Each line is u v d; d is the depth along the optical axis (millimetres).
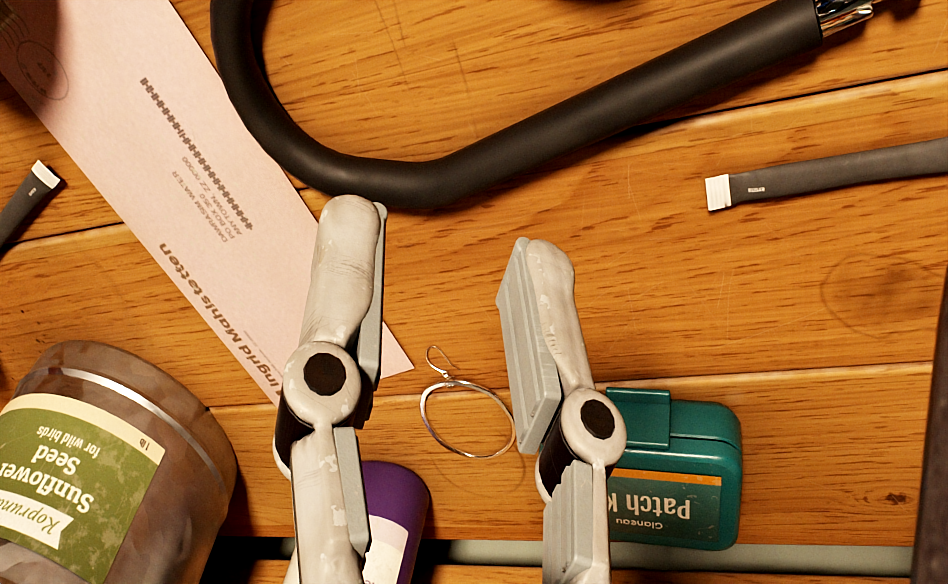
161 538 423
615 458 132
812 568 475
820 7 236
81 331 450
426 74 296
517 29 277
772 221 301
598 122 273
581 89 285
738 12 256
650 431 354
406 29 287
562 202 318
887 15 246
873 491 380
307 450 115
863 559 468
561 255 158
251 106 305
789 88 267
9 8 319
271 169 340
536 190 317
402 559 429
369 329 130
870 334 323
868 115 267
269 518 534
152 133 342
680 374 362
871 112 266
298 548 110
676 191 302
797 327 329
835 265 306
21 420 420
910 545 398
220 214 362
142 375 446
